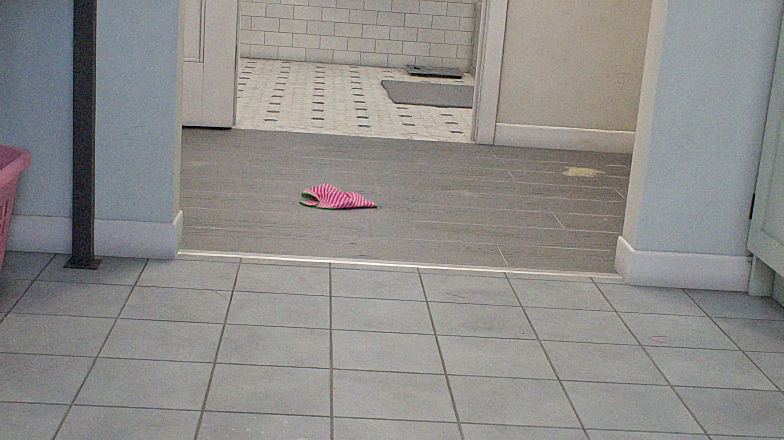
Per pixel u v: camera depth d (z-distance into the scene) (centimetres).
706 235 264.5
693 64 254.3
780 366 220.6
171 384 190.5
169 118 251.2
